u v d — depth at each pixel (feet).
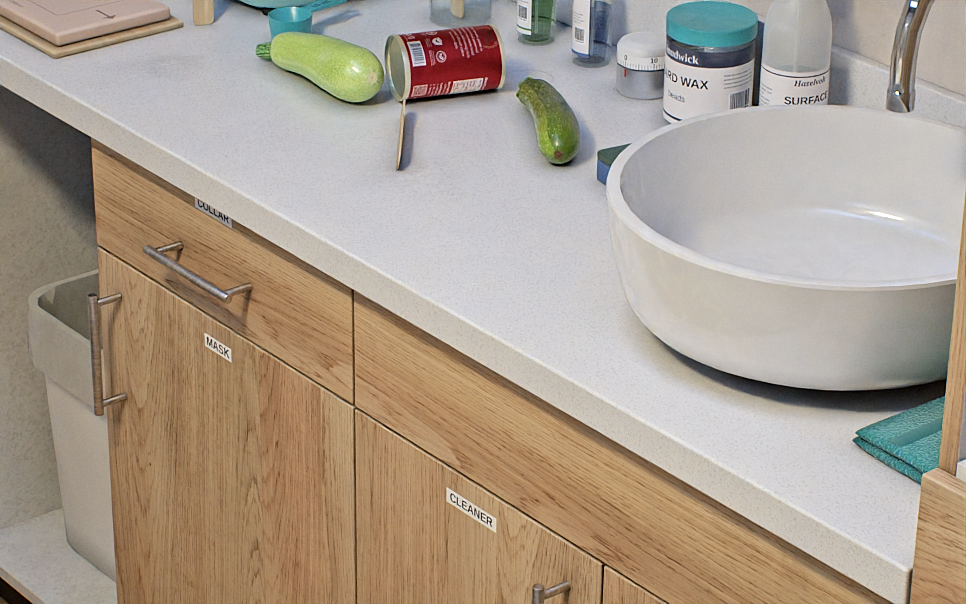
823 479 7.499
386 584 9.258
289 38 10.014
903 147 8.639
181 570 10.387
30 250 11.664
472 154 9.454
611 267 8.670
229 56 10.242
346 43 9.840
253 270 9.366
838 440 7.695
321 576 9.581
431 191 9.173
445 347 8.588
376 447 9.067
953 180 8.564
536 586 8.347
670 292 7.804
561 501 8.331
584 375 8.020
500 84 9.899
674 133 8.509
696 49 9.792
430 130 9.637
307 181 9.232
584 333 8.260
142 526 10.537
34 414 11.993
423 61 9.747
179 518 10.284
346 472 9.258
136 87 9.957
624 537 8.131
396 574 9.190
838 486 7.467
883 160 8.678
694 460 7.651
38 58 10.198
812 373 7.716
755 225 8.695
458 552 8.856
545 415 8.272
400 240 8.827
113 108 9.777
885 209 8.699
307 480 9.474
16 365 11.837
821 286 7.541
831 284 7.540
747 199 8.710
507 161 9.404
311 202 9.081
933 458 7.479
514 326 8.295
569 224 8.954
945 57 9.158
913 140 8.617
